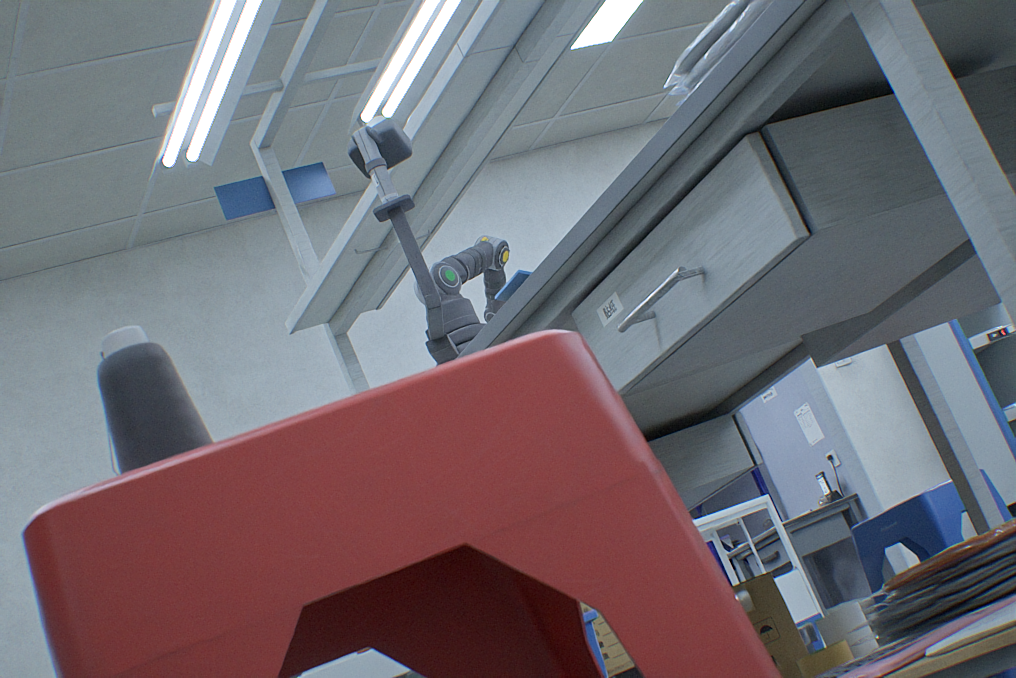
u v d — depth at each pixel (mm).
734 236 1786
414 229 3667
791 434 8958
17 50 4448
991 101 1876
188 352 6071
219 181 5902
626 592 656
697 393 3397
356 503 648
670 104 7147
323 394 6203
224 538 631
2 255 5693
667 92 6977
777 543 8440
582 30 3100
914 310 2487
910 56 1466
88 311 5989
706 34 1754
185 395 828
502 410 677
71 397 5840
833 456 8666
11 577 5513
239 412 6053
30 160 5109
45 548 620
